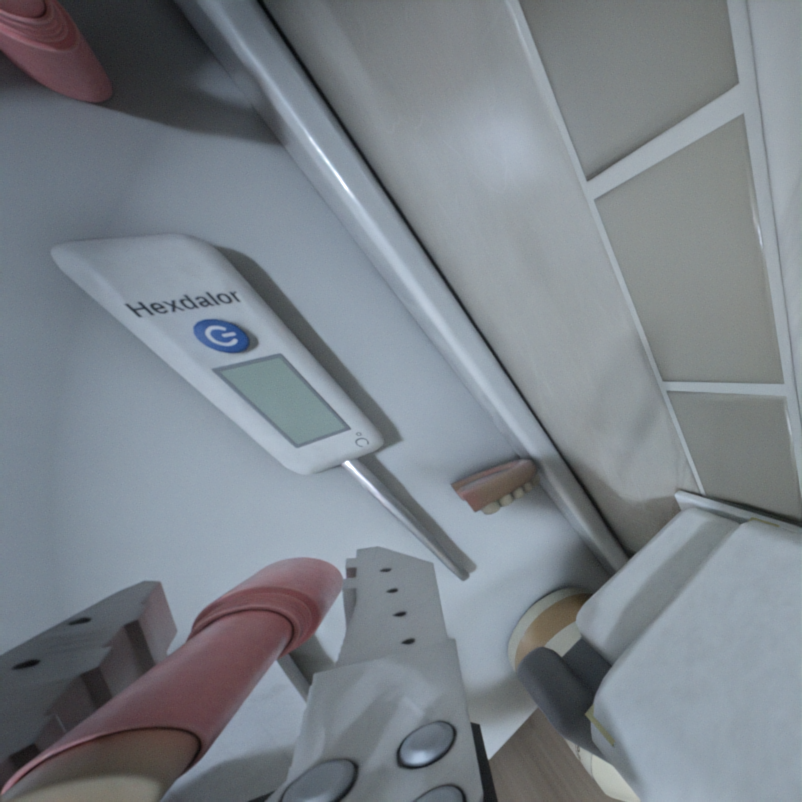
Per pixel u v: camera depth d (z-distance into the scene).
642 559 0.124
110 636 0.058
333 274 0.156
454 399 0.200
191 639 0.058
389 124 0.117
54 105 0.107
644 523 0.220
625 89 0.067
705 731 0.067
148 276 0.116
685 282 0.086
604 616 0.108
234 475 0.148
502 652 0.256
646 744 0.069
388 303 0.171
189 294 0.122
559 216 0.097
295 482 0.161
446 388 0.196
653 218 0.080
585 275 0.106
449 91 0.092
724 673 0.075
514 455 0.232
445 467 0.204
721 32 0.053
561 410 0.184
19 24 0.087
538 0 0.066
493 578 0.239
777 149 0.059
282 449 0.146
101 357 0.121
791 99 0.054
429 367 0.189
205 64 0.123
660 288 0.092
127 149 0.117
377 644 0.068
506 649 0.258
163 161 0.122
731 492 0.135
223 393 0.132
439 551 0.202
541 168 0.090
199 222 0.129
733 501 0.139
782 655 0.075
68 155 0.110
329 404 0.153
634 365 0.121
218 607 0.069
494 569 0.238
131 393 0.126
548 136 0.083
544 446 0.213
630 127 0.071
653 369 0.117
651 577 0.116
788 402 0.092
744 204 0.067
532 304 0.135
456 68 0.086
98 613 0.060
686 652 0.081
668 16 0.056
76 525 0.124
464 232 0.131
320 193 0.145
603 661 0.104
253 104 0.129
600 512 0.265
